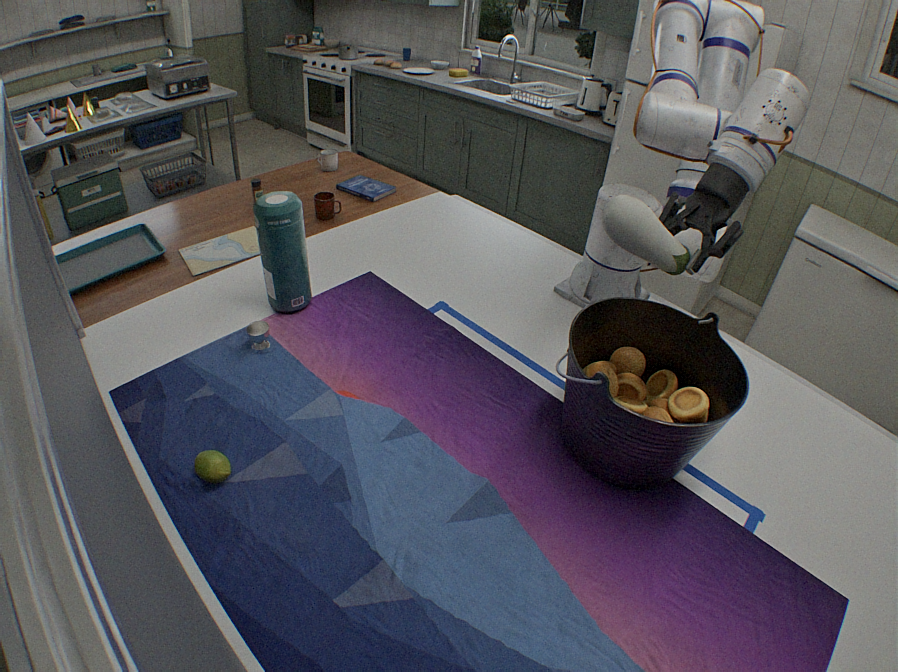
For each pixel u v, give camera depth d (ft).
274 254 3.568
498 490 2.759
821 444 3.076
